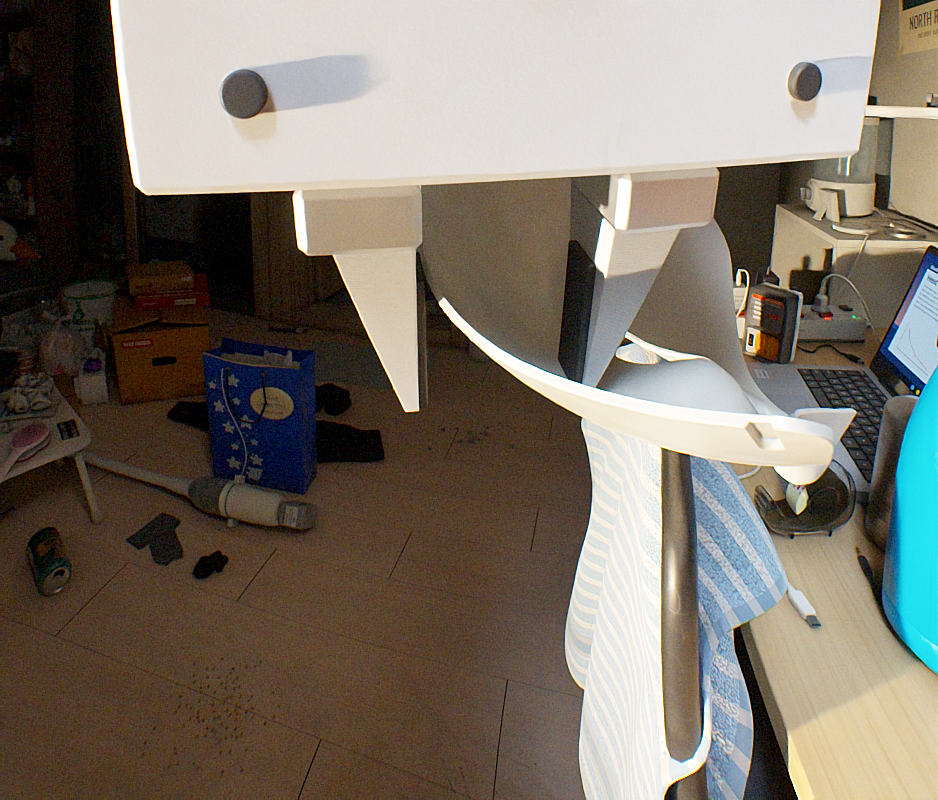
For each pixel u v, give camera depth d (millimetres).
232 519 1300
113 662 928
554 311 157
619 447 544
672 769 276
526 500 1496
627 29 74
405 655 973
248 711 858
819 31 79
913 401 441
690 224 101
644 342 157
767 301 834
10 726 844
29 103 3060
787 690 325
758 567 322
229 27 67
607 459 575
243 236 3312
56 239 2982
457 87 73
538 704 881
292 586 1133
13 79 2904
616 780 422
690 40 76
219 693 883
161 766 789
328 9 68
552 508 1455
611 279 108
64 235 3042
